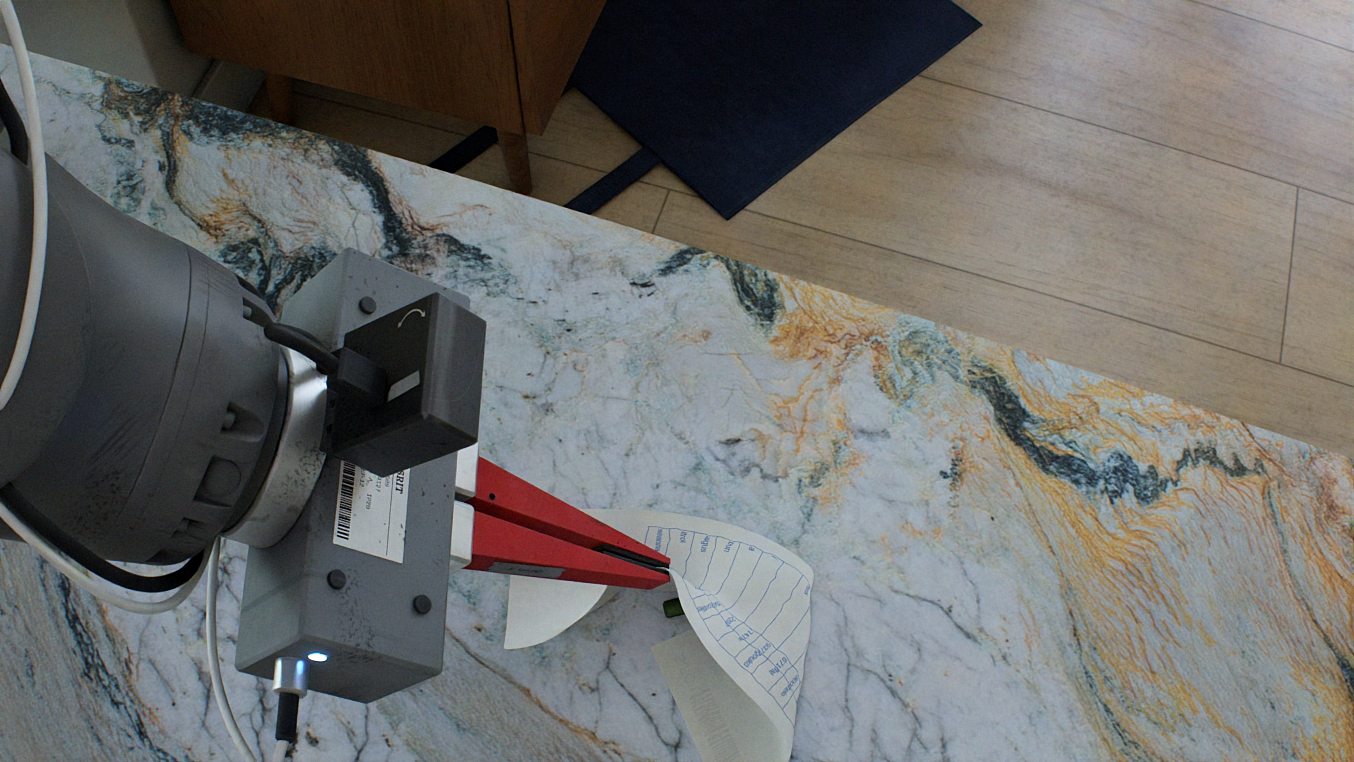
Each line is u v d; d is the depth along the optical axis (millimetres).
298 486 455
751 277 670
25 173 352
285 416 454
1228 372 1501
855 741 567
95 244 402
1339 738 562
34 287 345
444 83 1400
